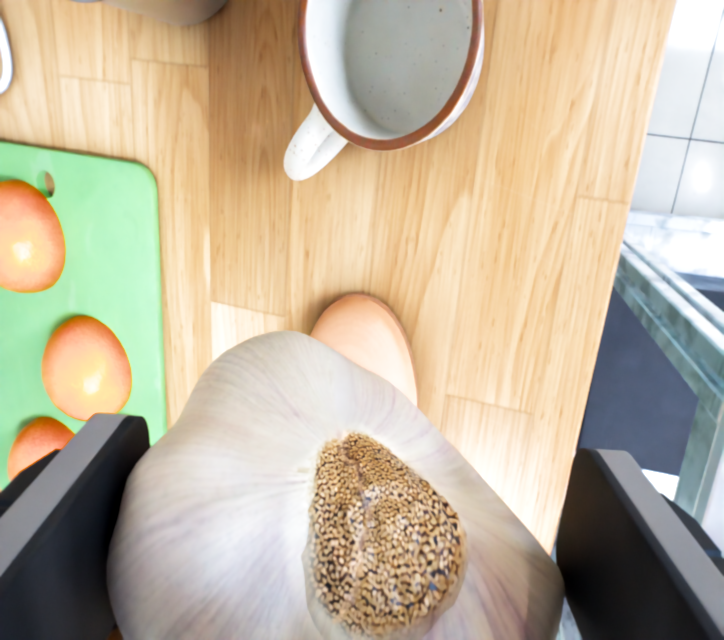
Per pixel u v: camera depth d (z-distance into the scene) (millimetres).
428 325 338
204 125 341
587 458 76
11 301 415
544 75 282
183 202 360
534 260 310
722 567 63
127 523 63
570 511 80
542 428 337
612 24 268
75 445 68
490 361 334
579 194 294
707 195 1012
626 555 64
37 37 355
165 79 339
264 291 363
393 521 64
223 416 72
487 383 339
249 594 61
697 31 946
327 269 346
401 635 62
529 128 291
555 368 325
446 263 324
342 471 69
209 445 67
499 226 310
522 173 299
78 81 356
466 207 312
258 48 318
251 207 348
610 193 290
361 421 76
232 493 63
